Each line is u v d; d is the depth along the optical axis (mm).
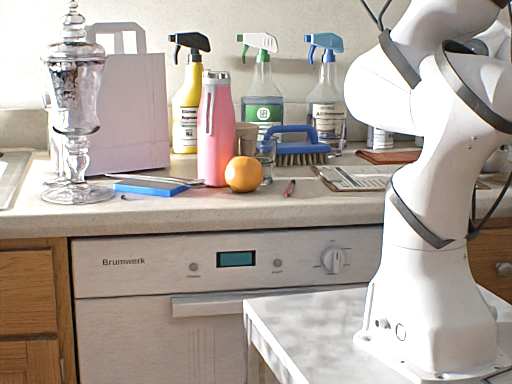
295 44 1904
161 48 1842
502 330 1057
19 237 1241
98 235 1312
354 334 1047
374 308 1015
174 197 1376
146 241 1311
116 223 1263
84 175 1510
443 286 948
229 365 1405
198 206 1310
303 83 1932
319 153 1684
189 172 1587
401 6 1933
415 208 951
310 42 1804
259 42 1774
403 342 960
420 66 926
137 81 1544
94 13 1790
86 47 1274
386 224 998
